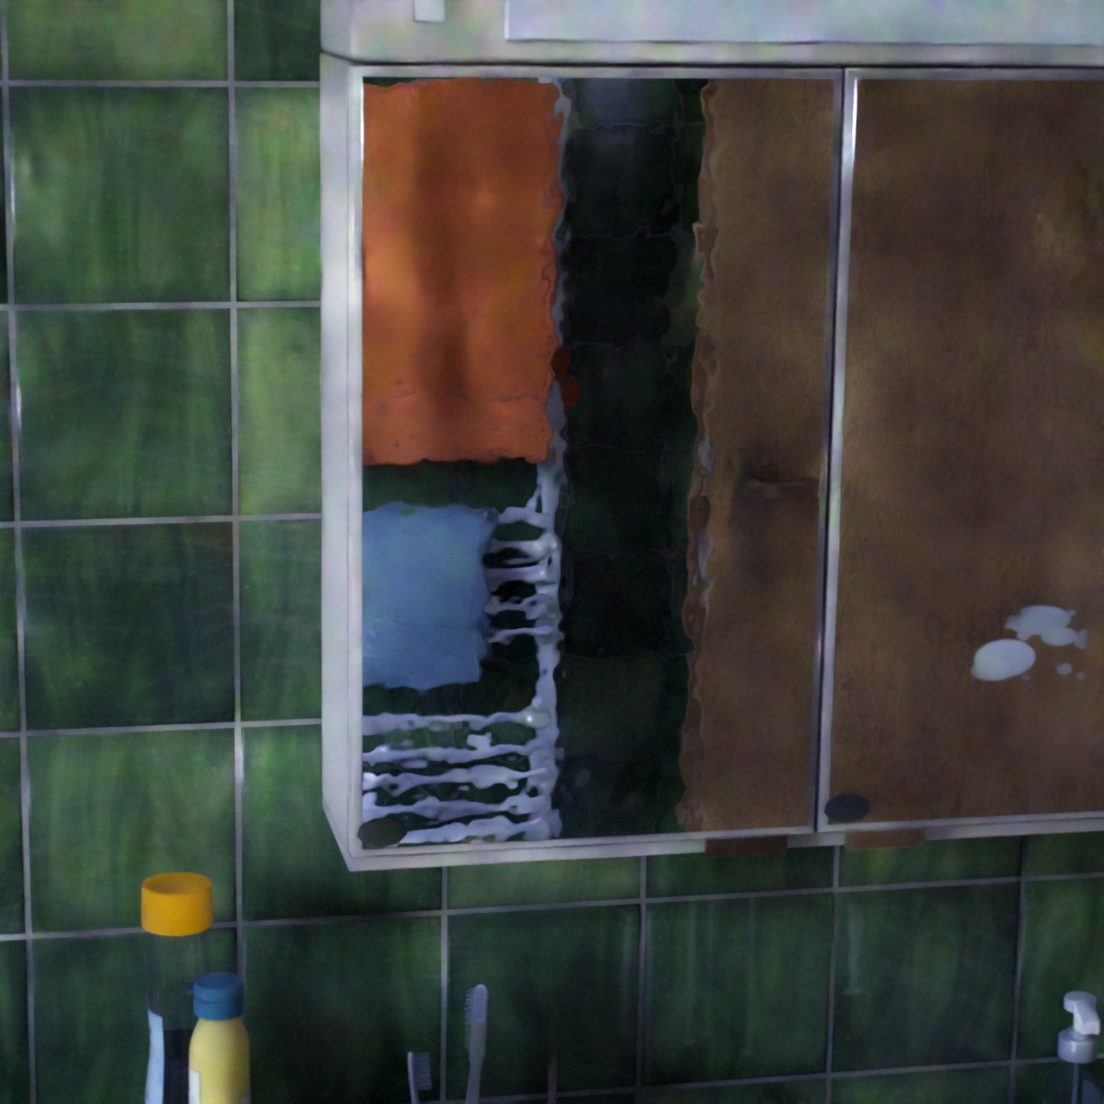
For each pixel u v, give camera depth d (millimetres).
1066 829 1990
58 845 1988
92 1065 2029
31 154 1881
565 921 2082
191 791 2001
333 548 1913
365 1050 2071
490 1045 2091
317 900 2038
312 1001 2054
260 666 1991
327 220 1891
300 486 1968
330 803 1973
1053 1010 2184
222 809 2009
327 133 1877
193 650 1978
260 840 2019
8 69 1867
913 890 2137
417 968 2066
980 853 2141
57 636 1956
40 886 1992
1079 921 2172
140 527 1952
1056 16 1843
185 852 2010
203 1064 1834
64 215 1894
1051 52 1852
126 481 1942
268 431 1955
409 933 2059
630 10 1783
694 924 2104
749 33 1803
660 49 1797
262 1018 2049
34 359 1911
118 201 1899
